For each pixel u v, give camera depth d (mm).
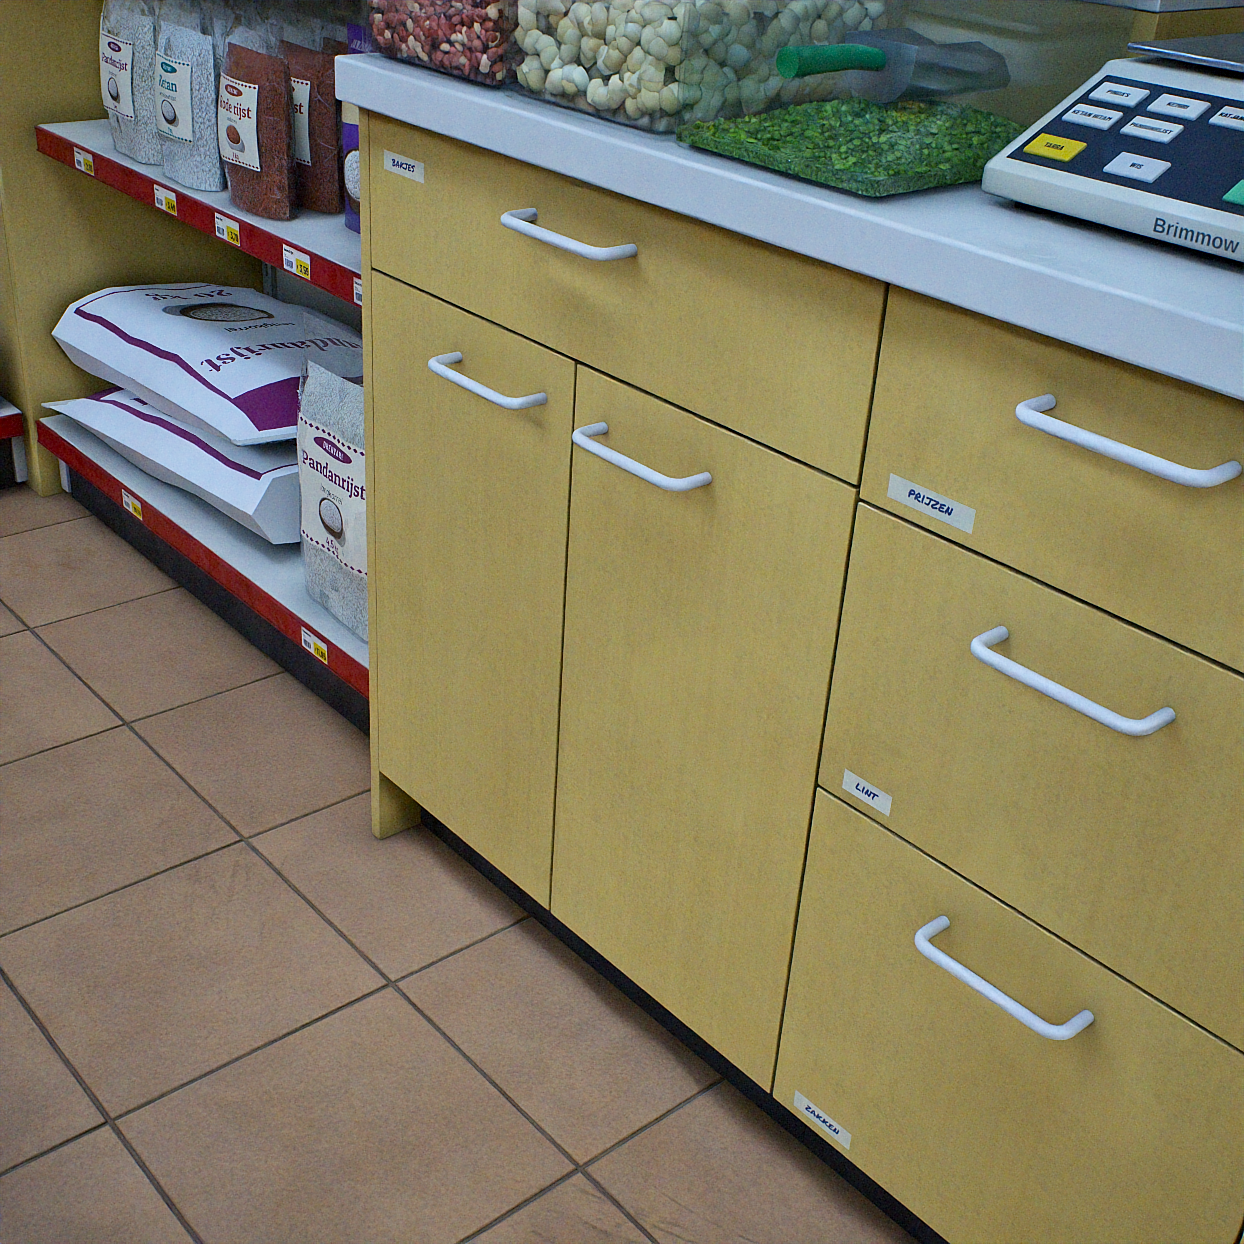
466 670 1609
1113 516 968
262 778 1971
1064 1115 1137
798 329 1126
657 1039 1604
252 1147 1449
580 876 1550
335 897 1774
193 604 2361
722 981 1416
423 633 1656
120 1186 1401
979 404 1022
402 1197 1408
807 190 1070
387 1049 1569
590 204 1263
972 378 1021
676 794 1392
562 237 1242
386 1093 1517
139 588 2395
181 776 1968
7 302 2534
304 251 1870
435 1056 1565
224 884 1782
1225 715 946
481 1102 1514
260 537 2238
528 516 1449
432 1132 1477
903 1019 1243
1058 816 1066
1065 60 1224
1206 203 952
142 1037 1564
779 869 1310
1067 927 1087
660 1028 1619
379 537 1672
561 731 1505
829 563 1167
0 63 2337
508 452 1446
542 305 1347
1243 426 886
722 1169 1459
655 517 1308
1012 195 1041
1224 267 954
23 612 2309
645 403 1278
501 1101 1517
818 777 1242
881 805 1195
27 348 2539
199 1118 1476
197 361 2260
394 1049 1570
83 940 1685
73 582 2400
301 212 2023
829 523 1156
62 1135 1448
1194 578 936
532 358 1378
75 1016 1584
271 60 1900
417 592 1642
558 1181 1438
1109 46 1192
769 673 1252
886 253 1015
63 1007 1594
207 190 2085
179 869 1801
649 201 1173
